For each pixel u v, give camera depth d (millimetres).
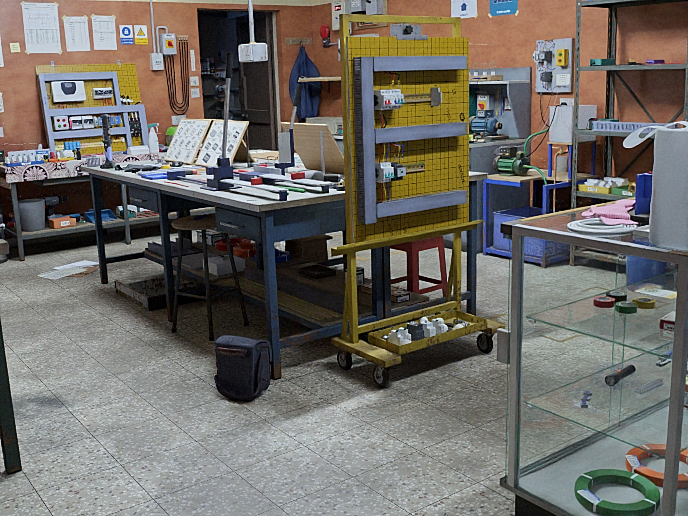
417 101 3451
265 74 8465
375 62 3214
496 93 6234
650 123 4771
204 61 10135
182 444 2927
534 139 6022
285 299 4126
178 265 4183
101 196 7063
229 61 3724
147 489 2605
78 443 2958
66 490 2611
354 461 2756
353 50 3212
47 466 2782
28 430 3082
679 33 4923
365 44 3243
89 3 6792
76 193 6991
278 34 8027
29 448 2926
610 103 5409
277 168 4028
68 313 4682
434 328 3546
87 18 6801
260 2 7784
